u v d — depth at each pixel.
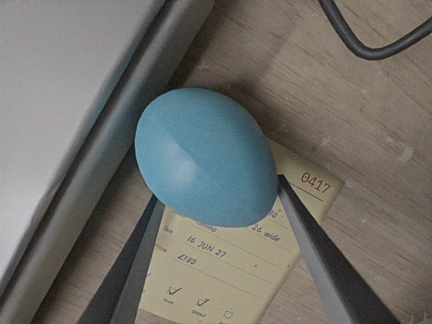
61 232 0.090
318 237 0.068
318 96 0.128
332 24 0.120
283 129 0.129
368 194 0.138
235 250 0.136
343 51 0.125
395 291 0.149
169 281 0.136
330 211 0.138
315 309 0.147
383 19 0.124
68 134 0.071
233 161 0.071
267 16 0.120
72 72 0.069
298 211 0.080
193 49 0.120
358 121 0.131
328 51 0.124
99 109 0.073
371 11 0.123
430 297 0.152
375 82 0.129
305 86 0.126
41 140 0.071
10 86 0.068
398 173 0.137
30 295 0.097
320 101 0.128
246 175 0.074
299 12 0.121
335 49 0.125
